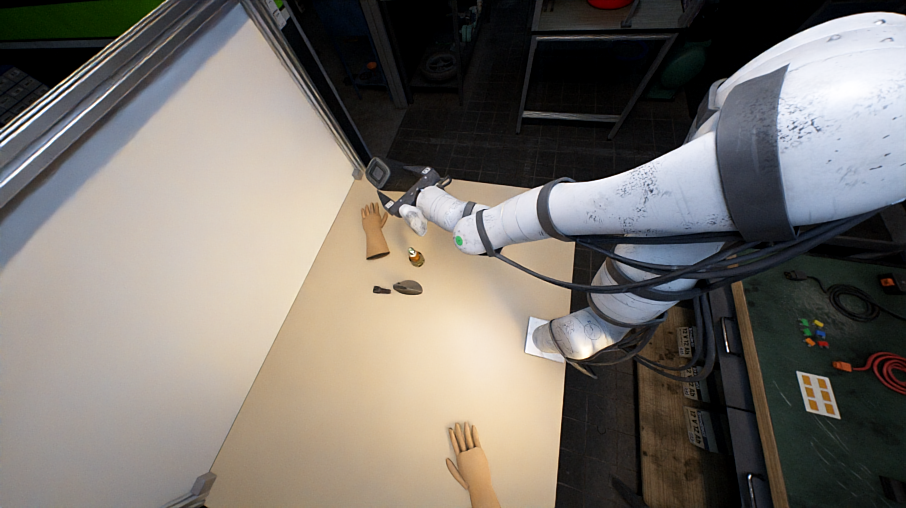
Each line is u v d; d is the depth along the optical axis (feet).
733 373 2.403
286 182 2.626
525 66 8.517
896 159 0.322
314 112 2.798
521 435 2.207
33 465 1.406
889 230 2.797
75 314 1.446
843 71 0.329
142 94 1.531
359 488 2.208
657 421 3.707
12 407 1.305
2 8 4.194
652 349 4.089
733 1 5.924
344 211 3.520
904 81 0.295
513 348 2.504
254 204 2.340
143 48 1.441
